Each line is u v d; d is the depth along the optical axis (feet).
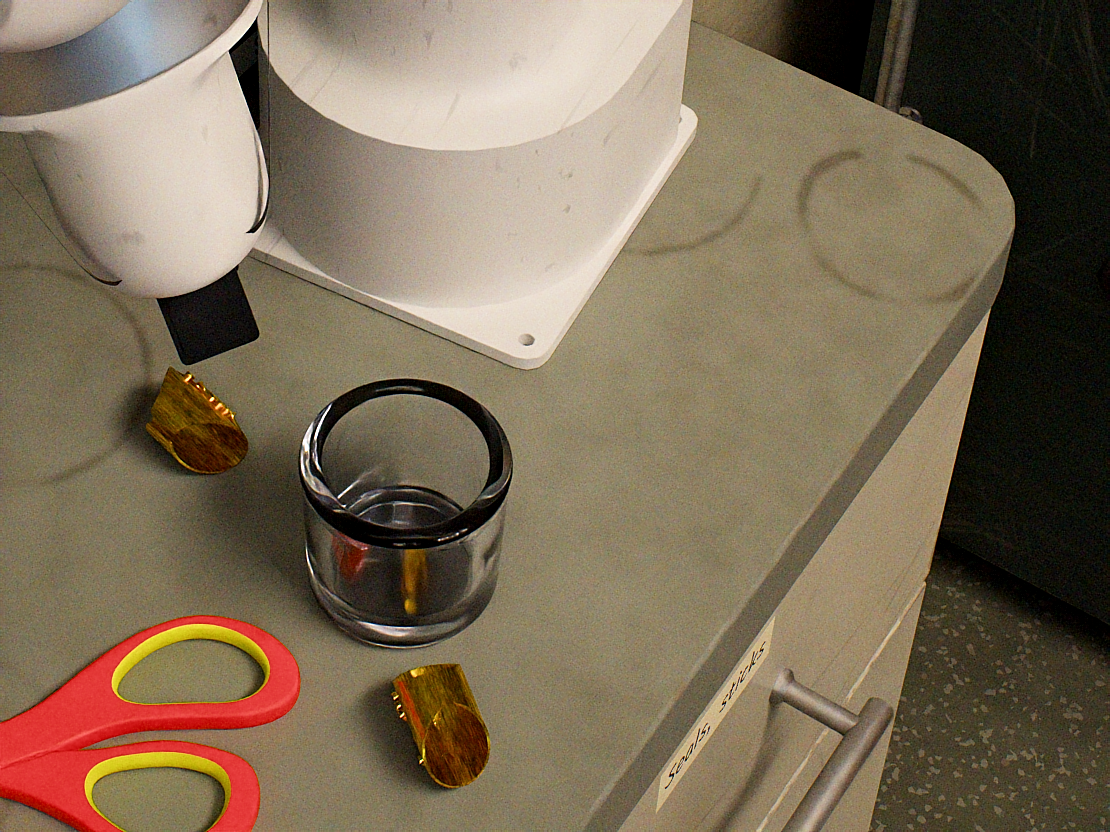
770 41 5.805
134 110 1.980
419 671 2.483
